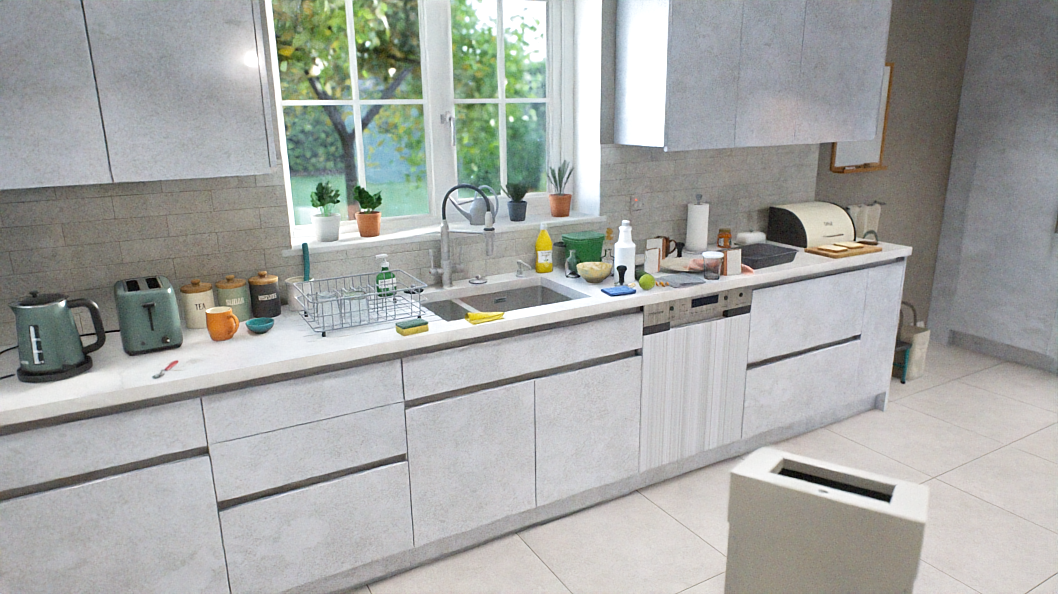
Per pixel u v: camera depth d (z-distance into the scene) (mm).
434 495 2440
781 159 3753
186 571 2067
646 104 2959
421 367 2299
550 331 2526
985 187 4365
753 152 3638
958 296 4609
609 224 3282
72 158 1902
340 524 2283
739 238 3587
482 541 2658
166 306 2113
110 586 1969
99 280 2297
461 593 2394
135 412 1897
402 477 2359
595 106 3145
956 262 4610
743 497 1608
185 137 2025
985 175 4355
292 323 2395
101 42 1875
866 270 3380
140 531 1975
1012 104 4165
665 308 2779
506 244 3030
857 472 1720
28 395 1818
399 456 2388
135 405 1936
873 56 3422
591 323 2611
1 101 1799
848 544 1501
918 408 3778
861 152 4067
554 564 2538
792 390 3307
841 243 3453
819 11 3171
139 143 1972
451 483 2463
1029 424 3575
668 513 2844
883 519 1448
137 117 1955
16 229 2155
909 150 4304
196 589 2094
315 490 2212
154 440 1938
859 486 1699
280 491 2204
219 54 2020
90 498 1891
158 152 2000
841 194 4079
